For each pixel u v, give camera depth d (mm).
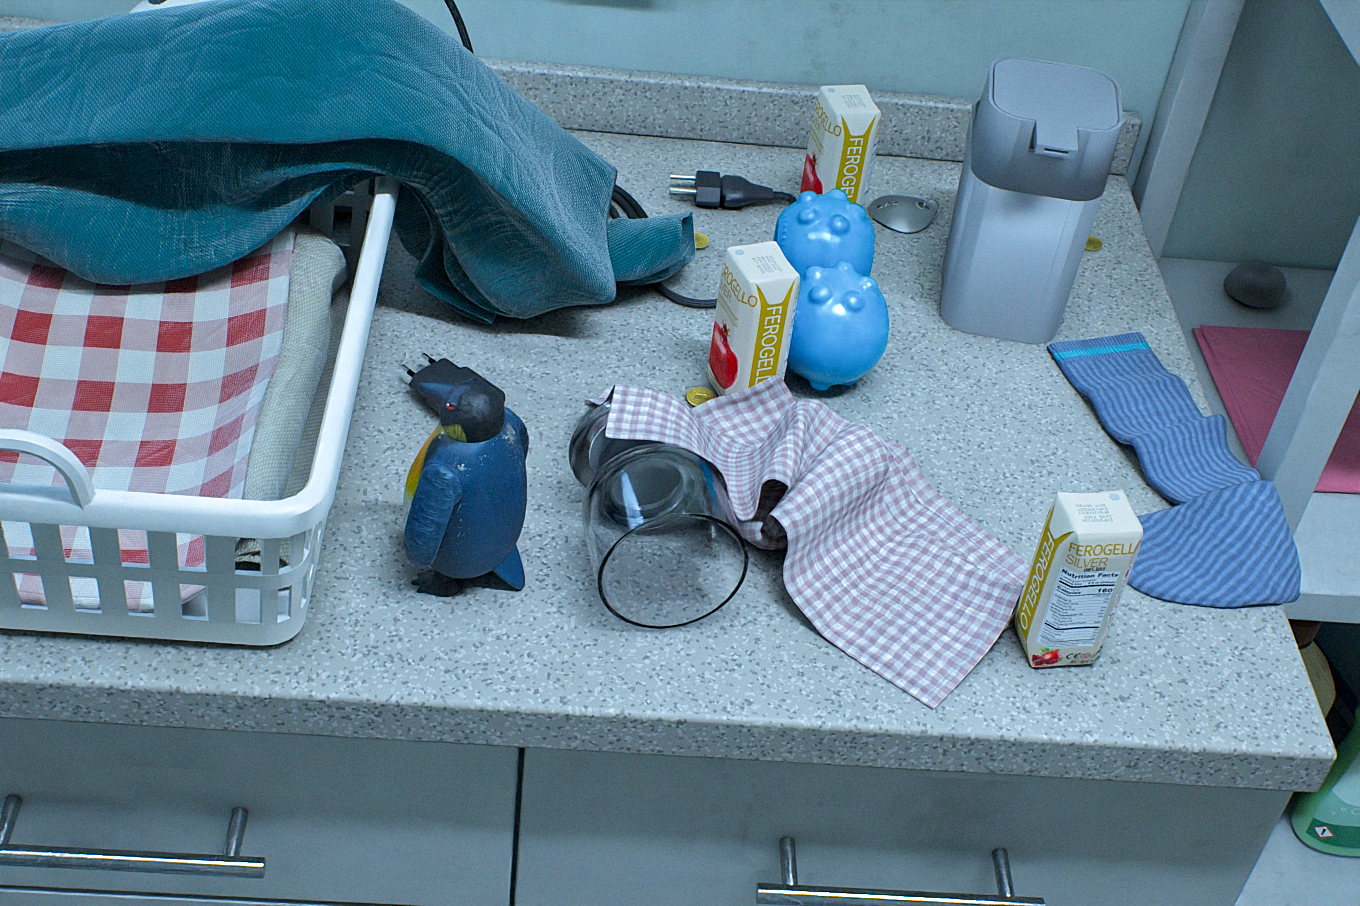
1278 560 1072
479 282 1149
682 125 1394
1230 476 1142
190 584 921
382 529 1043
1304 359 1097
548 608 1009
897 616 1021
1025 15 1354
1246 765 990
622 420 1012
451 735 966
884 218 1338
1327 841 1483
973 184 1180
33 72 1061
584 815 1039
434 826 1044
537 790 1023
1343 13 1079
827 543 1040
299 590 942
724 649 999
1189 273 1479
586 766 1009
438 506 947
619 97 1377
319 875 1074
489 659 975
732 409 1142
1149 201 1425
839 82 1390
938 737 971
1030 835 1056
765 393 1138
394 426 1112
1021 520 1105
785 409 1146
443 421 947
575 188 1180
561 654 983
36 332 1075
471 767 1009
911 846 1061
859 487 1044
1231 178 1452
